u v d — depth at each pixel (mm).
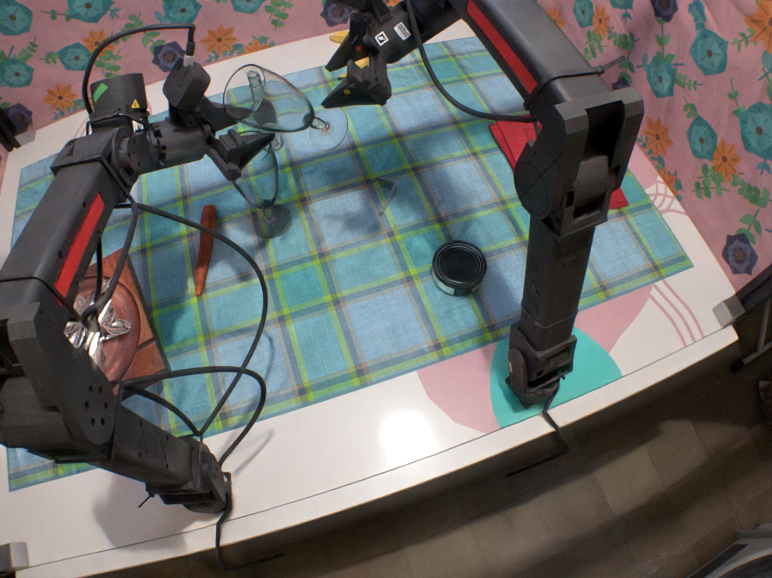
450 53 1022
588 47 933
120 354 685
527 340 590
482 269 738
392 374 696
